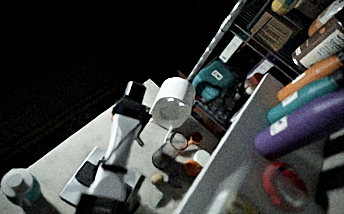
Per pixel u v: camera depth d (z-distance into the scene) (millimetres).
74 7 2503
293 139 411
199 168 881
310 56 691
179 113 866
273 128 451
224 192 339
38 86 1827
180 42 2869
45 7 2341
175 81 851
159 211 781
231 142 474
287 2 875
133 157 854
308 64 706
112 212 393
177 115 880
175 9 3248
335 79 421
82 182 727
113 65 2248
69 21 2357
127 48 2455
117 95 2068
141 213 740
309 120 377
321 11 981
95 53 2248
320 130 370
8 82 1752
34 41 2058
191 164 875
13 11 2158
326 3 954
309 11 1007
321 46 659
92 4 2644
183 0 3490
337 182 460
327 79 439
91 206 358
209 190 395
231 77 1103
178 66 2601
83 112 1851
